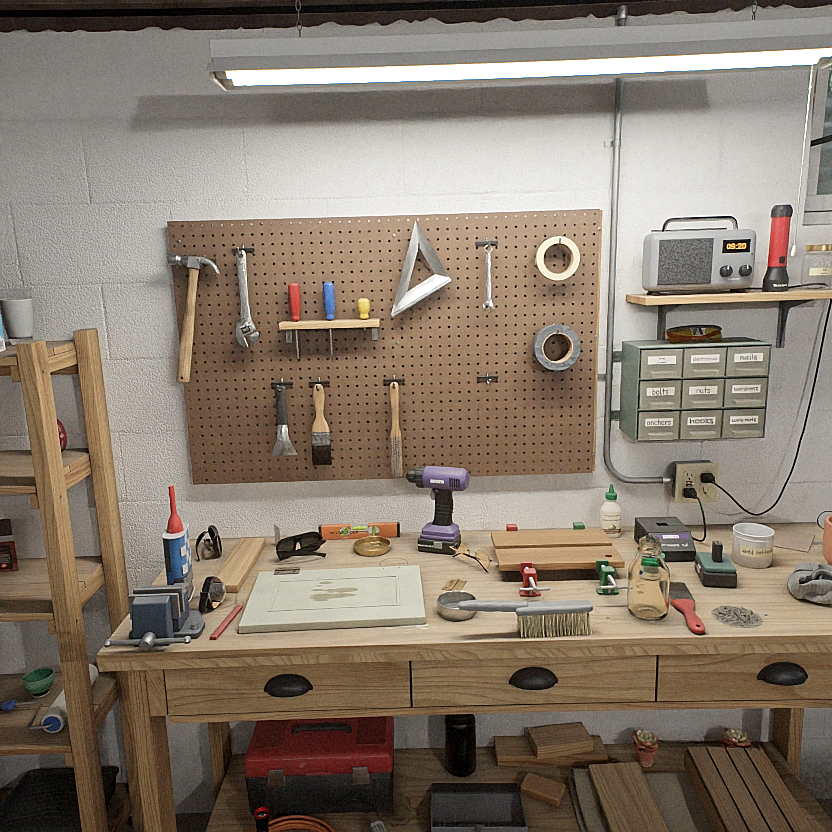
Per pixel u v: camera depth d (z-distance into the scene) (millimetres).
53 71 1846
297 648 1506
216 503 2090
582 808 1975
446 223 1902
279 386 1952
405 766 2181
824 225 1934
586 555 1796
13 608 1811
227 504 2091
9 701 2005
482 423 2017
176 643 1537
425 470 1932
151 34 1829
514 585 1753
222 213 1919
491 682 1568
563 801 2030
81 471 1944
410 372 1985
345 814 2005
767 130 1883
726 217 1830
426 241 1879
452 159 1892
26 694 2087
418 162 1894
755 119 1877
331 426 2017
